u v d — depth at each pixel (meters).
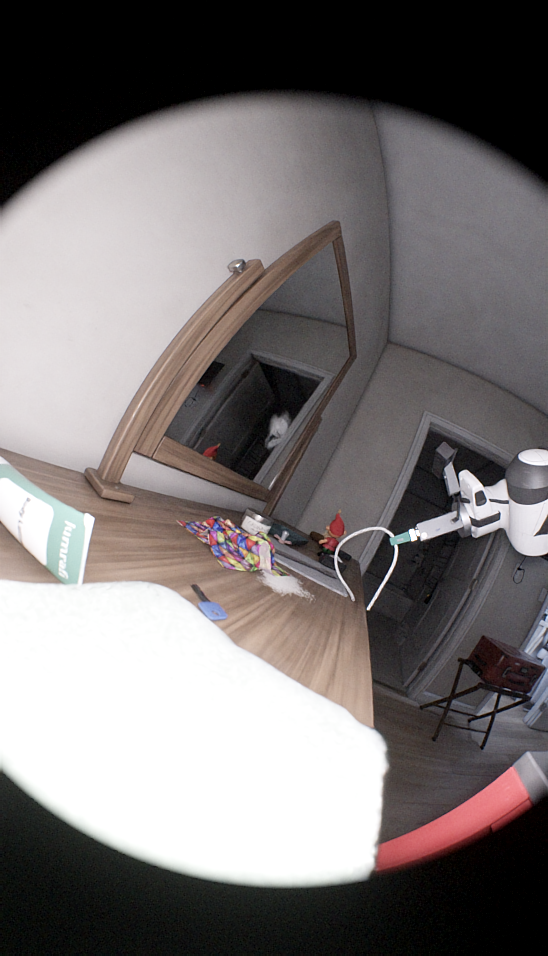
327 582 0.448
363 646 0.232
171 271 0.254
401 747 0.659
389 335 1.722
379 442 1.667
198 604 0.177
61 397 0.223
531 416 1.288
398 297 1.276
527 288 0.549
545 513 0.197
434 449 3.216
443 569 2.533
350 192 0.380
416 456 1.557
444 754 0.562
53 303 0.139
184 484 0.557
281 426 0.728
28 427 0.191
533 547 0.225
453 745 0.629
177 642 0.072
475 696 0.991
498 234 0.385
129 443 0.298
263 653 0.155
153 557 0.210
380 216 0.610
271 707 0.060
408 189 0.424
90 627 0.055
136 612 0.076
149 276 0.231
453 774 0.384
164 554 0.231
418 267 0.936
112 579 0.139
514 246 0.381
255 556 0.337
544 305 0.546
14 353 0.128
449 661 1.169
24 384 0.161
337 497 1.679
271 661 0.149
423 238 0.707
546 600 0.976
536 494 0.198
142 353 0.308
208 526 0.429
